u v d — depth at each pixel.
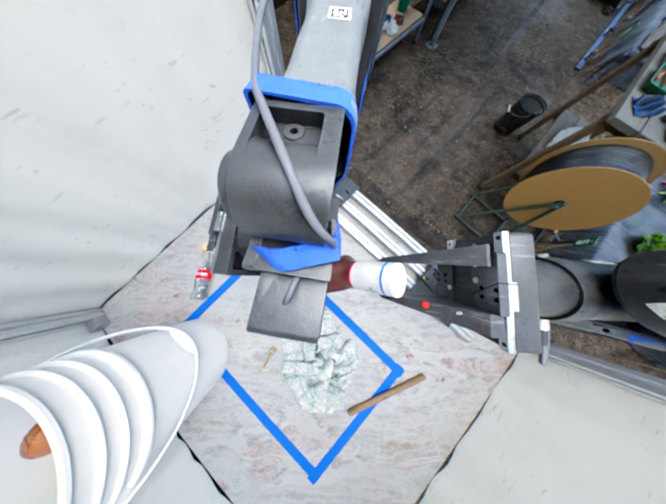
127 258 0.497
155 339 0.363
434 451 0.470
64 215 0.324
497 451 0.408
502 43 1.887
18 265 0.324
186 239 0.590
